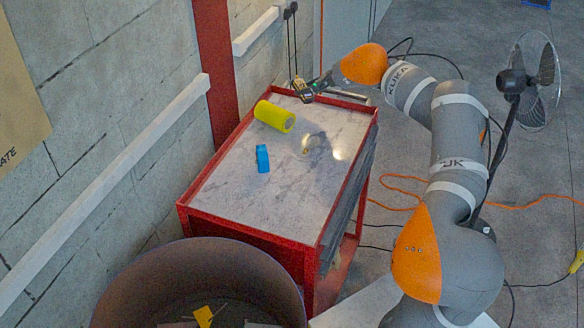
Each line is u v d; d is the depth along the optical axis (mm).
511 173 2729
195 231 1486
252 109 1716
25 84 853
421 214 948
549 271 2179
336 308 1261
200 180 1465
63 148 1007
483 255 856
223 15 1526
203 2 1389
